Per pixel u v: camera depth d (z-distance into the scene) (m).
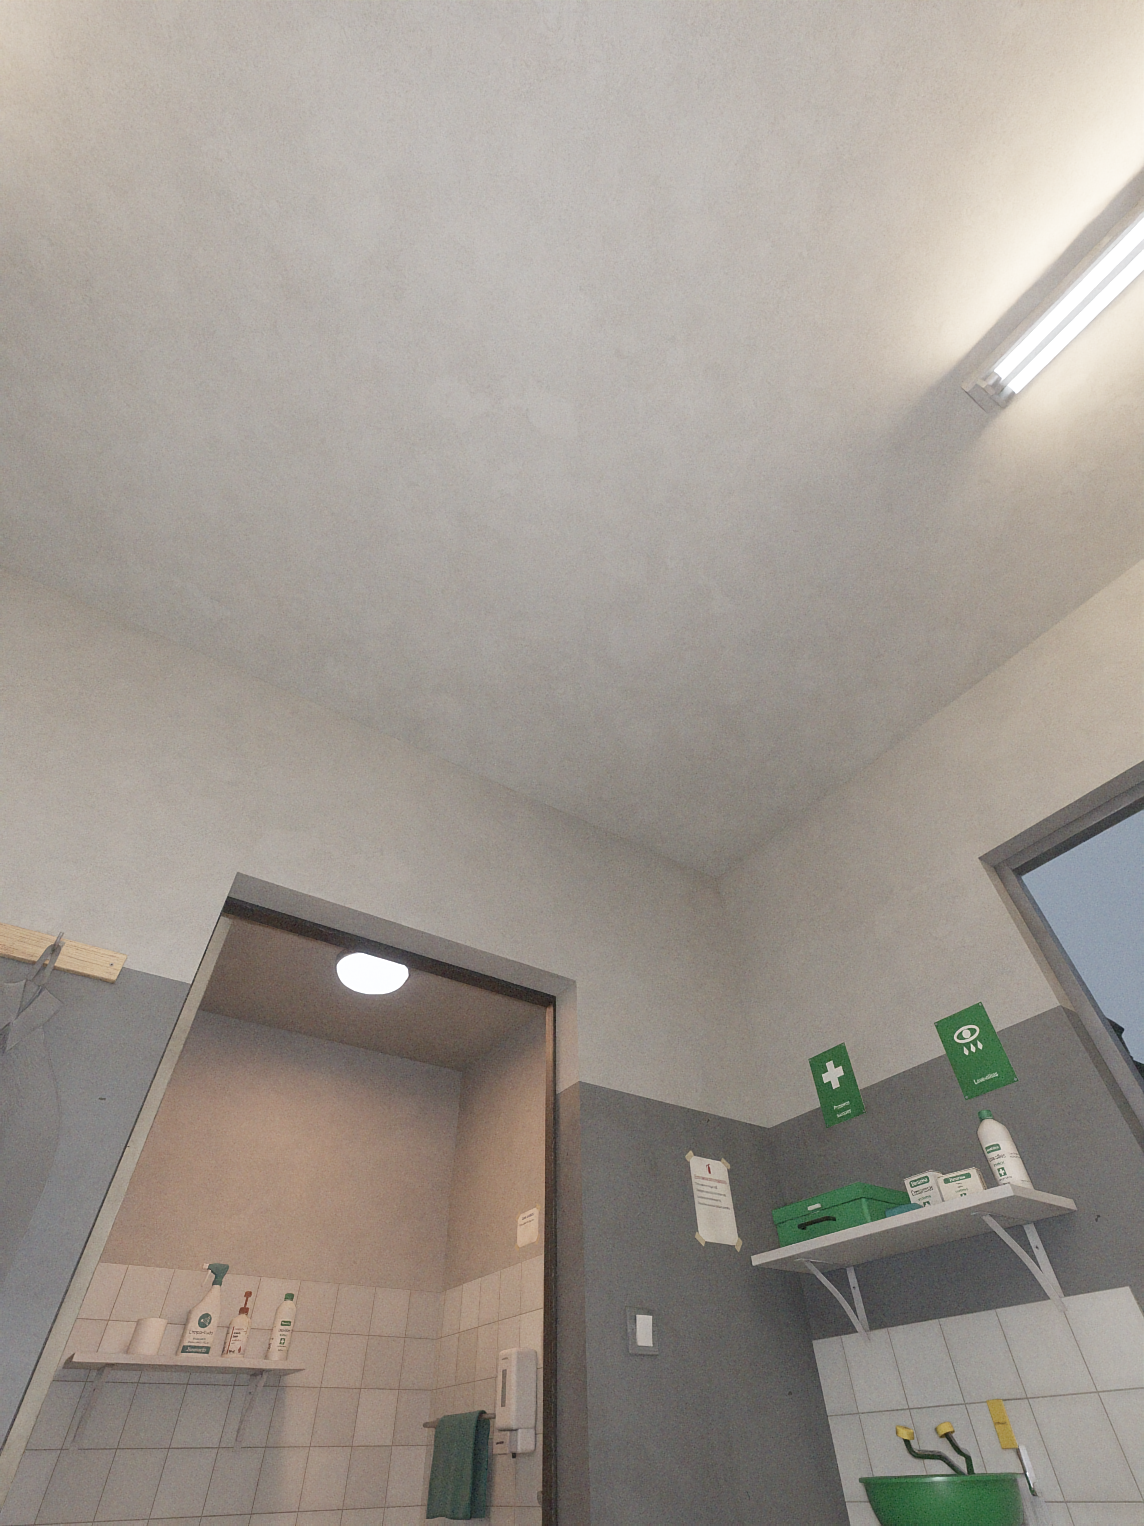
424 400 1.642
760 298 1.515
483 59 1.250
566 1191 1.810
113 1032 1.393
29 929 1.419
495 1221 2.727
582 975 2.208
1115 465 1.789
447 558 1.925
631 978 2.326
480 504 1.820
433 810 2.278
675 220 1.417
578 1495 1.398
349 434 1.691
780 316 1.540
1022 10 1.224
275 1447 2.295
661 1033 2.250
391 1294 2.741
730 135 1.329
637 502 1.827
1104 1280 1.435
